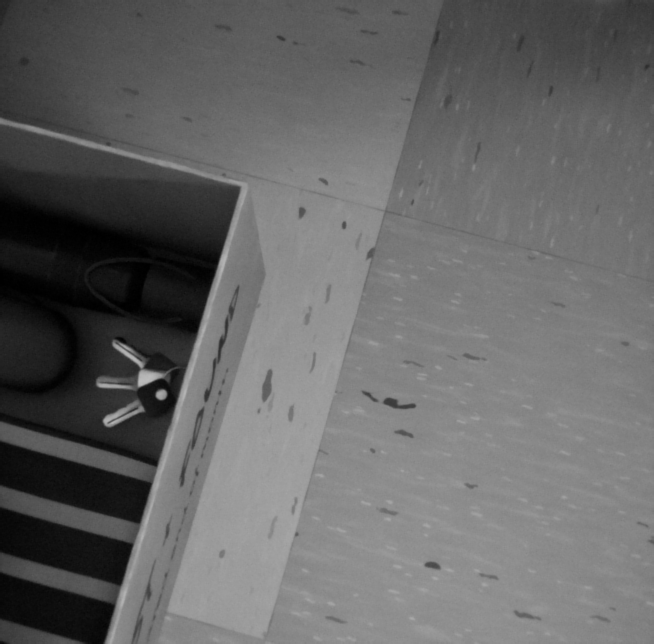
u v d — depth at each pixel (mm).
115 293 1062
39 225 1074
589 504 1076
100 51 1154
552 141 1136
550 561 1068
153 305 1064
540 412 1091
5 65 1152
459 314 1108
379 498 1078
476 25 1157
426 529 1073
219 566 1068
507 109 1142
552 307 1108
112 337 1101
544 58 1151
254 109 1143
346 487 1080
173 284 1061
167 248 1108
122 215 1055
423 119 1141
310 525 1074
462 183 1130
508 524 1074
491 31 1156
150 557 921
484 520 1074
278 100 1145
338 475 1082
